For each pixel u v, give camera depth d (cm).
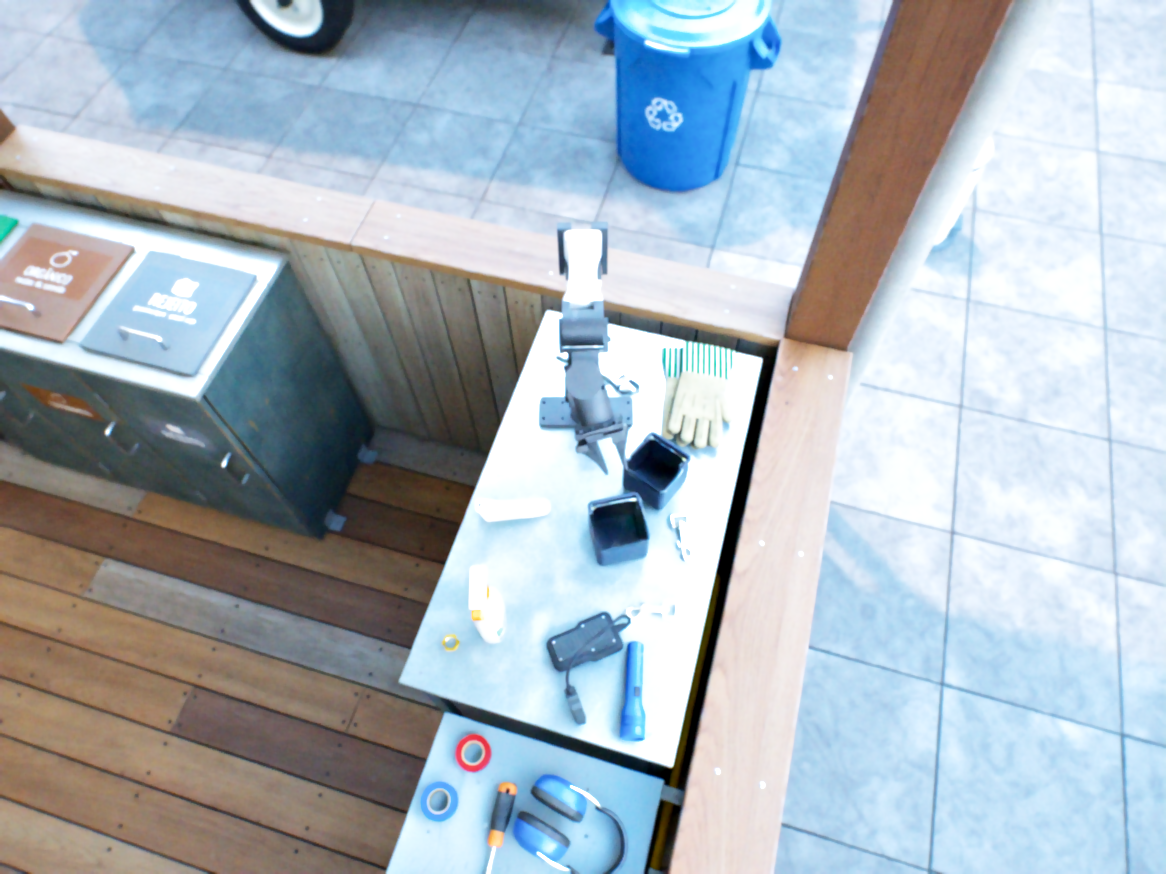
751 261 314.8
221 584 250.7
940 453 270.7
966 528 256.7
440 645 141.9
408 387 246.8
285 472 224.4
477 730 142.1
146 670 239.1
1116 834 212.2
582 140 351.8
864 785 219.1
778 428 161.0
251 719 230.0
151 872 210.8
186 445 208.1
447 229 189.8
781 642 139.3
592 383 117.4
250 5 366.0
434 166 344.8
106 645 241.5
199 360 179.7
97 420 211.7
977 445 271.9
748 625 140.9
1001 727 226.1
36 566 254.6
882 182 131.6
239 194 196.7
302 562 254.0
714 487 156.8
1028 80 367.6
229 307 187.3
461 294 195.7
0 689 235.3
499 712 136.0
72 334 185.7
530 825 127.1
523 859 131.7
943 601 244.7
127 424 207.9
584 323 122.2
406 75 376.0
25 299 189.4
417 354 227.7
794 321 167.4
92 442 230.7
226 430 192.5
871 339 189.0
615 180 338.7
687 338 184.7
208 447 204.2
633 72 293.3
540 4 402.8
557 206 331.7
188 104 367.9
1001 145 346.1
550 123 357.7
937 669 234.5
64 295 189.8
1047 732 225.3
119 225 203.0
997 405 279.8
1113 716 227.1
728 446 161.4
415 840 133.4
